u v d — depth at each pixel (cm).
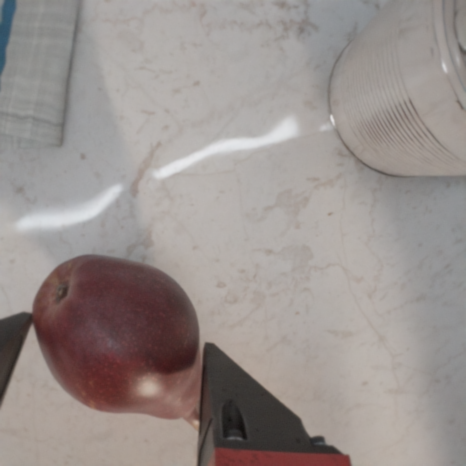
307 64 19.1
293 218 20.0
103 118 19.3
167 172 19.7
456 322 20.7
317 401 21.1
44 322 14.5
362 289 20.4
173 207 19.9
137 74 19.1
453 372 21.0
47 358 14.9
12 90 18.7
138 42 18.9
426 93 9.9
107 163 19.6
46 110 18.3
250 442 11.6
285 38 19.0
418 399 21.2
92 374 13.9
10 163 19.5
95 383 14.0
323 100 19.3
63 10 17.8
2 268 20.2
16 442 21.4
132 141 19.5
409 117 11.6
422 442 21.5
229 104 19.3
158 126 19.4
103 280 14.6
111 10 18.7
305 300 20.4
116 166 19.6
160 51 19.0
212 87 19.2
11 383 20.9
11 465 21.6
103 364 13.9
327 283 20.3
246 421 12.6
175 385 15.7
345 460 11.3
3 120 18.9
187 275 20.3
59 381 15.0
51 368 14.9
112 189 19.7
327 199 19.9
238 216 19.9
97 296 14.2
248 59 19.1
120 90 19.2
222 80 19.2
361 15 18.8
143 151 19.5
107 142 19.5
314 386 21.0
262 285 20.3
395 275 20.3
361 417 21.3
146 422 21.2
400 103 11.7
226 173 19.7
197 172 19.7
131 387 14.2
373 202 19.9
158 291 15.5
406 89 10.9
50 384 20.9
